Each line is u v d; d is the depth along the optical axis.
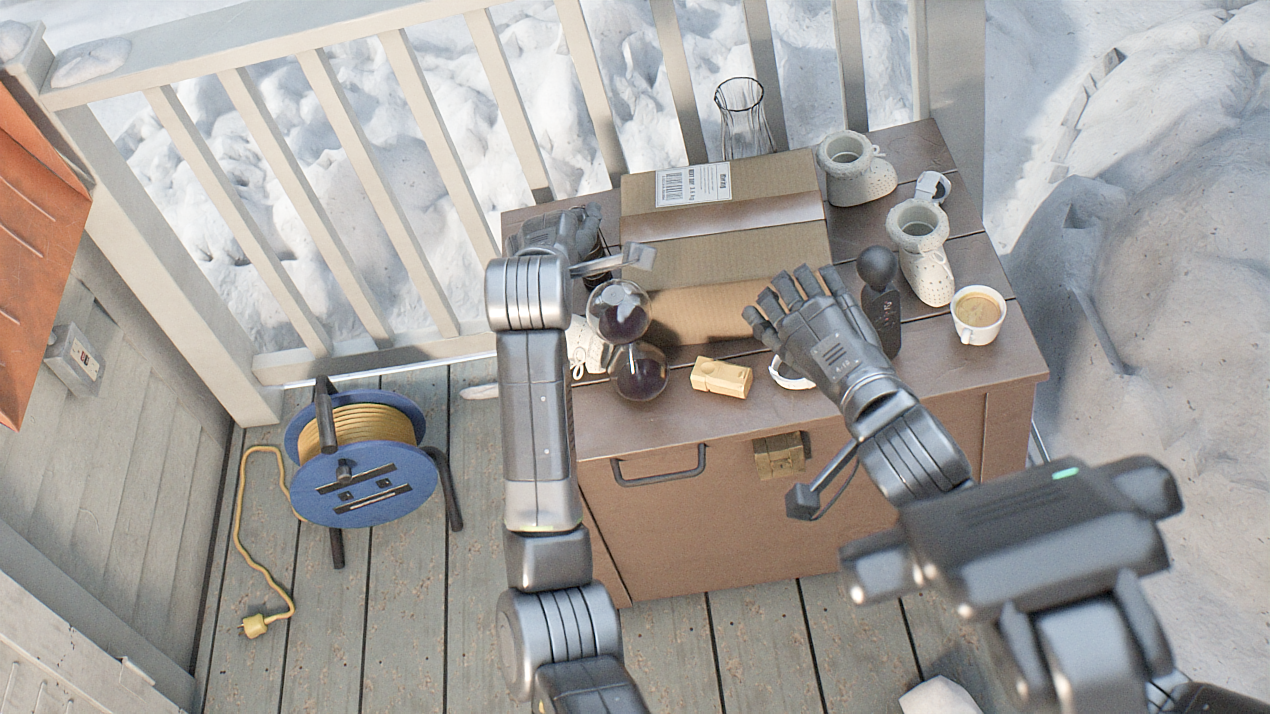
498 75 1.583
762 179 1.398
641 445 1.300
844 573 0.530
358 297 1.909
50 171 1.642
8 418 1.333
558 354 0.921
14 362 1.407
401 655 1.676
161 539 1.820
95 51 1.608
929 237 1.271
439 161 1.694
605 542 1.476
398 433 1.780
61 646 1.398
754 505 1.403
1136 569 0.447
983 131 1.577
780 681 1.457
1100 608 0.447
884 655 1.435
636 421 1.328
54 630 1.394
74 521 1.592
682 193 1.424
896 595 0.524
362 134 1.692
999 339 1.235
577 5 1.501
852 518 1.425
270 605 1.819
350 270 1.867
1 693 1.274
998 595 0.456
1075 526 0.465
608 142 1.655
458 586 1.742
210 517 1.995
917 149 1.499
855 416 0.873
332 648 1.722
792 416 1.259
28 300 1.481
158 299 1.897
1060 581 0.452
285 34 1.509
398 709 1.606
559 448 0.904
